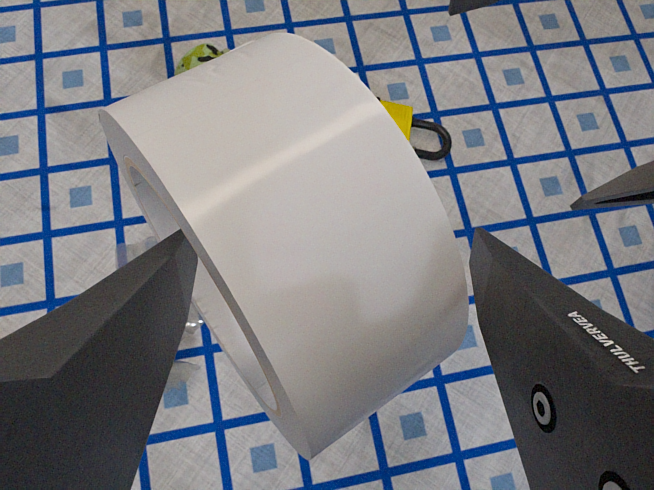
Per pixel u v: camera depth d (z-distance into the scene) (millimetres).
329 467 477
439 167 573
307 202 107
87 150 549
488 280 113
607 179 584
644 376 74
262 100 115
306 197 107
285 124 112
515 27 636
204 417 482
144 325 100
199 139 109
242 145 109
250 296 102
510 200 568
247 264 102
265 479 471
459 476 483
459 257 121
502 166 579
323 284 107
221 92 118
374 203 111
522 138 591
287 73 120
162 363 110
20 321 494
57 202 531
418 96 597
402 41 617
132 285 98
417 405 499
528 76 616
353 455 482
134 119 115
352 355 114
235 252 102
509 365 106
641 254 561
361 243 110
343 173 110
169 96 120
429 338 127
